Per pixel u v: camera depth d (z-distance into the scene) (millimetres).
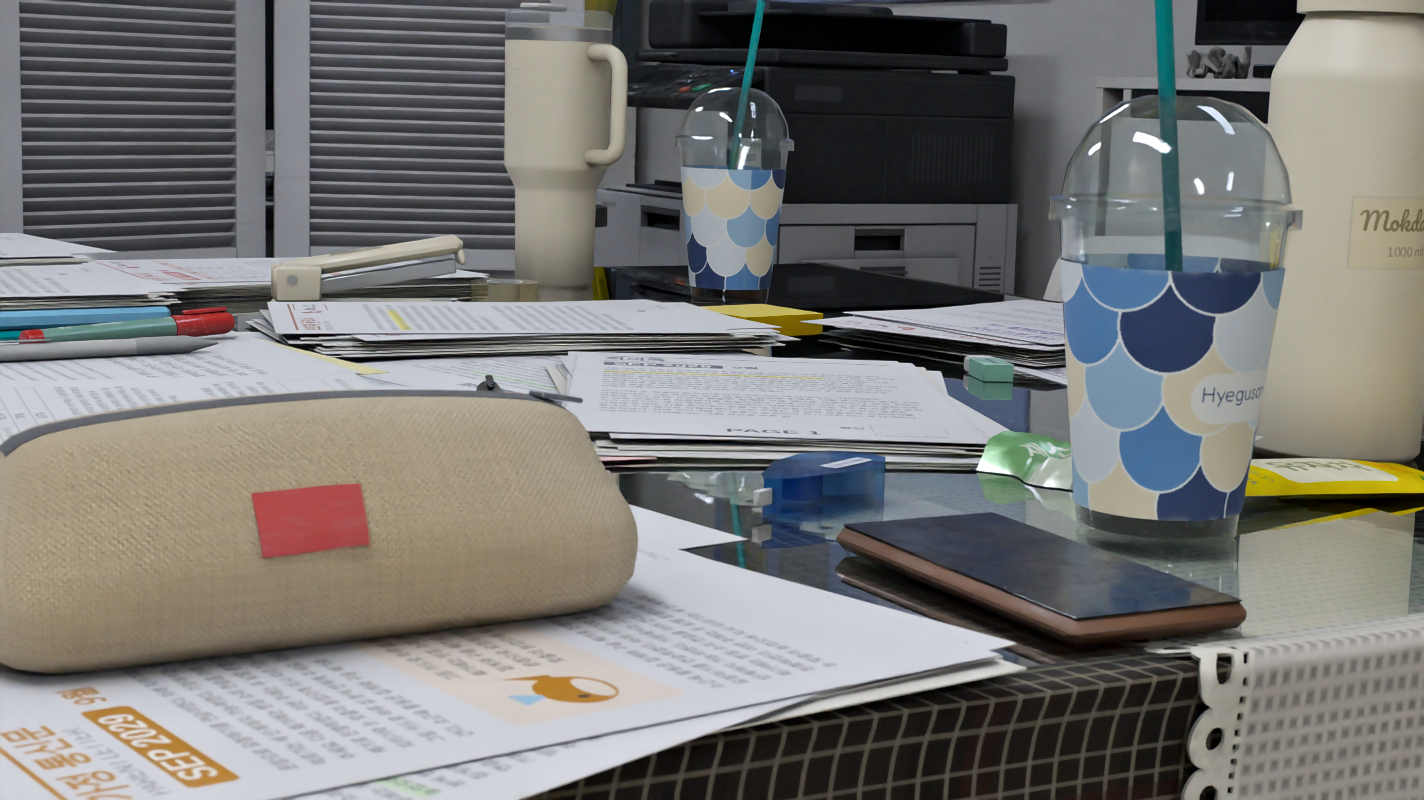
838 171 3876
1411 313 1055
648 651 640
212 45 2701
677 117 5435
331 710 572
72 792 502
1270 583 816
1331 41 1044
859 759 627
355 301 1617
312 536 616
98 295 1370
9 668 602
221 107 2717
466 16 2797
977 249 4031
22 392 1020
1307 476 953
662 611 688
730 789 607
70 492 595
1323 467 973
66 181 2566
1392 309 1049
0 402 993
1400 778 734
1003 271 4069
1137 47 3876
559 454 673
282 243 2799
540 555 654
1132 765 683
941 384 1269
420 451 645
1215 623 713
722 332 1400
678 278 2046
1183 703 685
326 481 628
